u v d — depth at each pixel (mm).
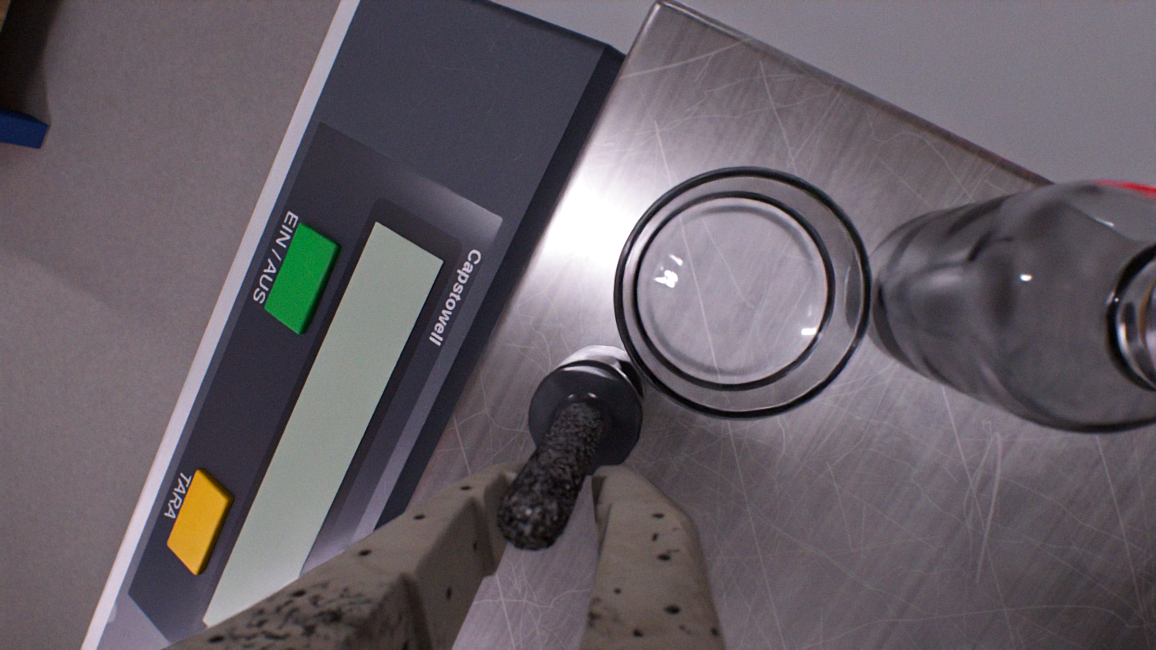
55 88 1219
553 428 121
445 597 88
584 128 192
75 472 1300
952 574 171
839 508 173
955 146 160
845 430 171
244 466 236
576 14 242
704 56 166
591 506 183
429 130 210
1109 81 219
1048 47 221
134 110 1200
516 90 197
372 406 213
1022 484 166
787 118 165
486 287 198
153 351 1246
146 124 1199
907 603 173
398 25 217
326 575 81
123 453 1279
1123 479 162
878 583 174
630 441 143
